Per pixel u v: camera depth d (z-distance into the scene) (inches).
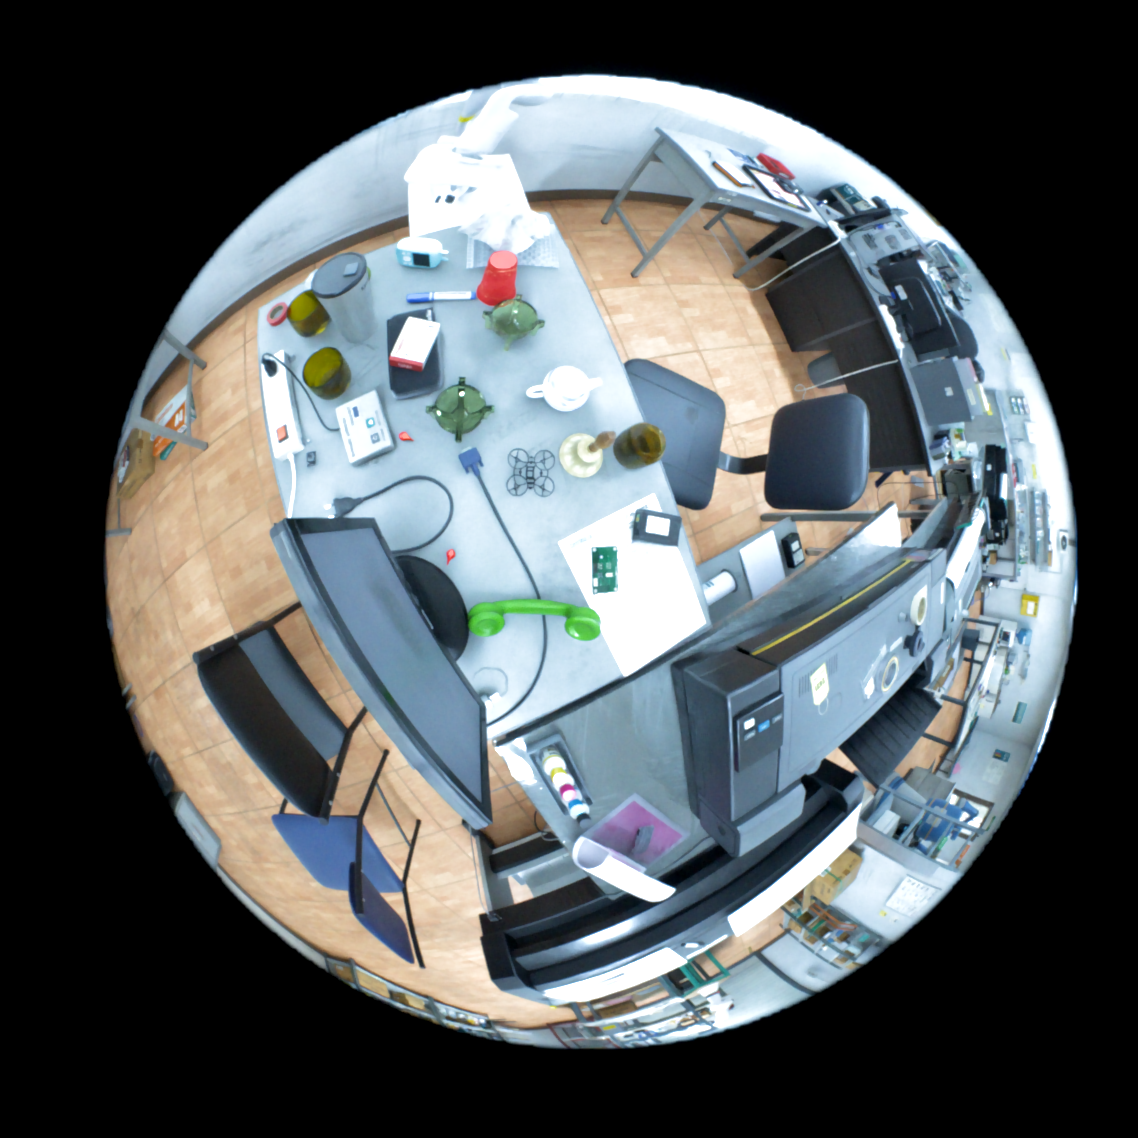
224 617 39.63
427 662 16.84
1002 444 61.35
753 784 24.71
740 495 67.15
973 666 144.94
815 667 25.53
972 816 58.51
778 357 69.18
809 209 34.41
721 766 24.72
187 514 35.34
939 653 34.96
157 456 28.59
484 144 11.43
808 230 41.35
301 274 37.24
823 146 20.96
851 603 30.39
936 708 34.75
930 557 34.20
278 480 19.82
